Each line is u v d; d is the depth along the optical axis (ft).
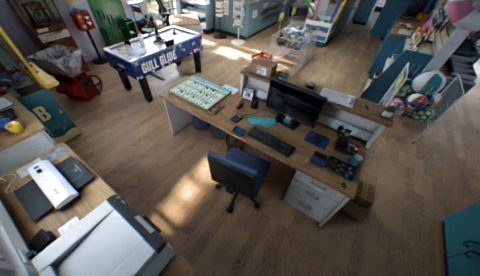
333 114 6.191
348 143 5.806
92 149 8.655
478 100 11.981
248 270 5.605
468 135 9.760
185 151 8.677
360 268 5.692
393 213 6.870
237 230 6.369
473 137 9.665
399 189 7.544
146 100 11.091
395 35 11.611
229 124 6.444
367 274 5.593
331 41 18.567
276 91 6.120
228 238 6.193
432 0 13.687
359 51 16.997
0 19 10.439
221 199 7.114
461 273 5.096
